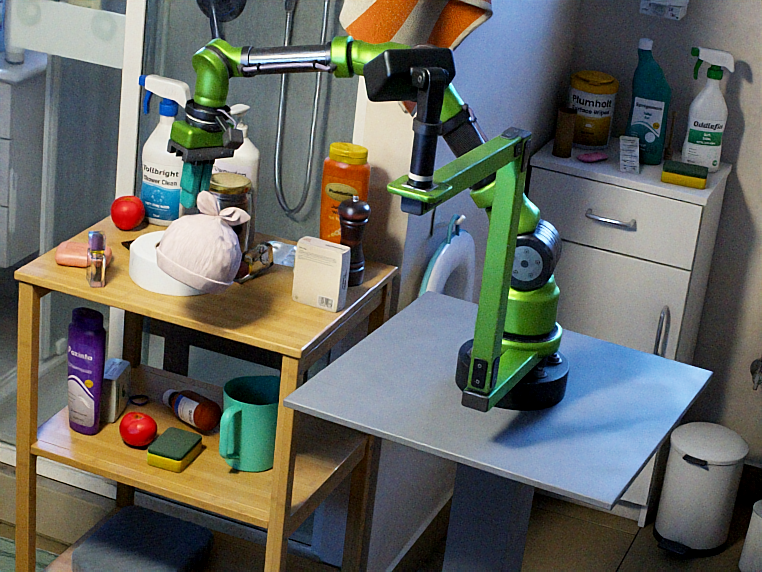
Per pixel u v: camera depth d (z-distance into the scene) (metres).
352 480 3.175
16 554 3.045
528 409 2.572
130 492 3.388
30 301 2.844
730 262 3.886
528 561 3.707
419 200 2.006
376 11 2.776
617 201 3.639
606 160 3.713
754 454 4.018
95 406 2.984
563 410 2.586
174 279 2.795
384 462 3.239
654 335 3.708
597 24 3.817
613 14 3.795
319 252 2.790
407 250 3.061
